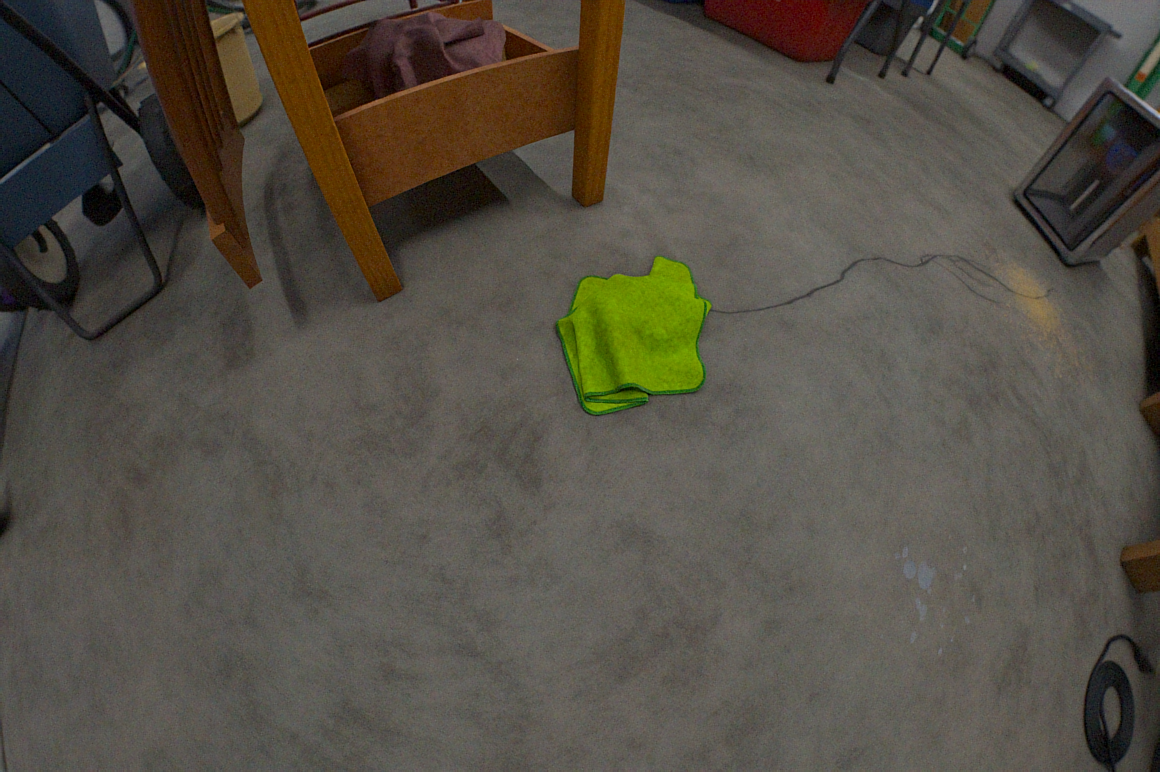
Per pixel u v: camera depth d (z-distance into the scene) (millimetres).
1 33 176
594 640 353
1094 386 514
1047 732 242
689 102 833
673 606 369
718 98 857
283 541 377
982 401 488
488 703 319
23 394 423
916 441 456
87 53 303
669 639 353
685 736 305
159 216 641
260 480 407
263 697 294
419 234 593
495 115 452
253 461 417
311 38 1130
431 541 392
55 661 247
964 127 1057
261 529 381
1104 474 419
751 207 653
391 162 423
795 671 332
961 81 1464
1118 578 326
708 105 833
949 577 367
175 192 527
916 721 288
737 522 410
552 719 314
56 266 488
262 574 357
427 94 382
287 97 271
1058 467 431
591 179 583
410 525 398
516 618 360
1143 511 375
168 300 530
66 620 278
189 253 581
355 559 377
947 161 866
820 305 556
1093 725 225
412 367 485
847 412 474
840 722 300
